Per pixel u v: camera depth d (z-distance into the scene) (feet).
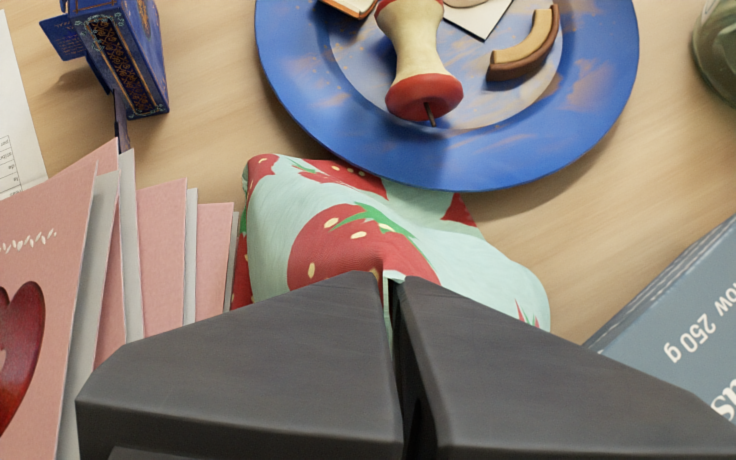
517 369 0.214
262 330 0.242
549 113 1.074
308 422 0.170
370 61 1.169
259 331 0.241
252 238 0.743
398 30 1.088
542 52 1.101
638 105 1.106
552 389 0.196
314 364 0.209
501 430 0.168
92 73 1.230
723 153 1.053
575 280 0.992
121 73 1.048
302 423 0.170
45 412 0.720
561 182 1.061
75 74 1.233
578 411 0.178
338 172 1.041
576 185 1.056
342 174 1.041
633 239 1.009
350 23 1.206
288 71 1.135
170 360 0.202
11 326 0.841
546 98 1.097
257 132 1.148
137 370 0.191
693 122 1.082
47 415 0.715
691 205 1.021
